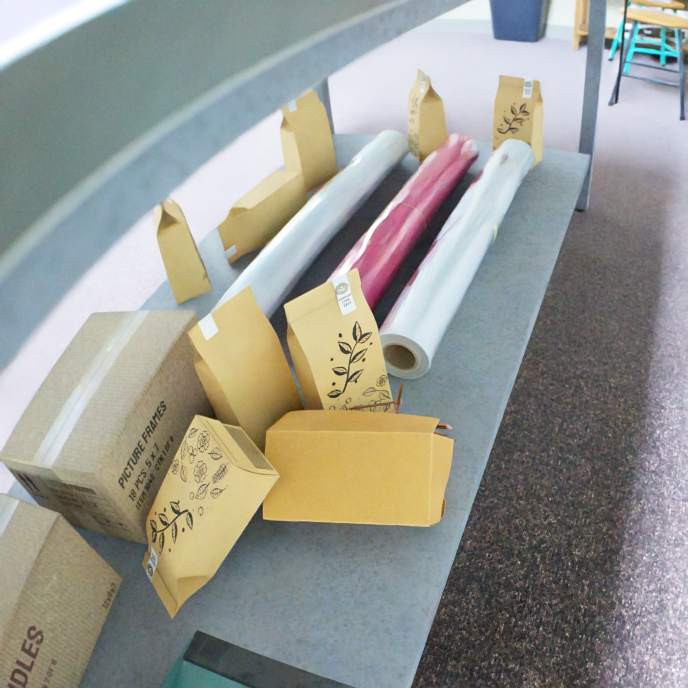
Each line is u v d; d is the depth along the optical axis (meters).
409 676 0.695
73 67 0.063
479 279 1.103
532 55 2.656
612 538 1.025
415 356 0.906
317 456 0.732
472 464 0.864
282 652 0.706
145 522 0.757
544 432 1.152
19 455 0.656
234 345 0.729
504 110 1.259
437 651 0.915
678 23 1.762
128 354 0.754
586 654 0.911
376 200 1.288
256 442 0.835
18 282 0.109
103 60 0.068
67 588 0.630
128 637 0.706
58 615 0.613
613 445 1.136
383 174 1.271
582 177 1.358
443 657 0.910
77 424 0.683
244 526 0.727
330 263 1.144
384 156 1.268
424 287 0.937
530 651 0.915
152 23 0.074
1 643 0.507
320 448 0.732
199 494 0.670
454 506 0.825
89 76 0.067
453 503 0.828
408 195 1.115
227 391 0.742
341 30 0.207
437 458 0.752
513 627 0.938
